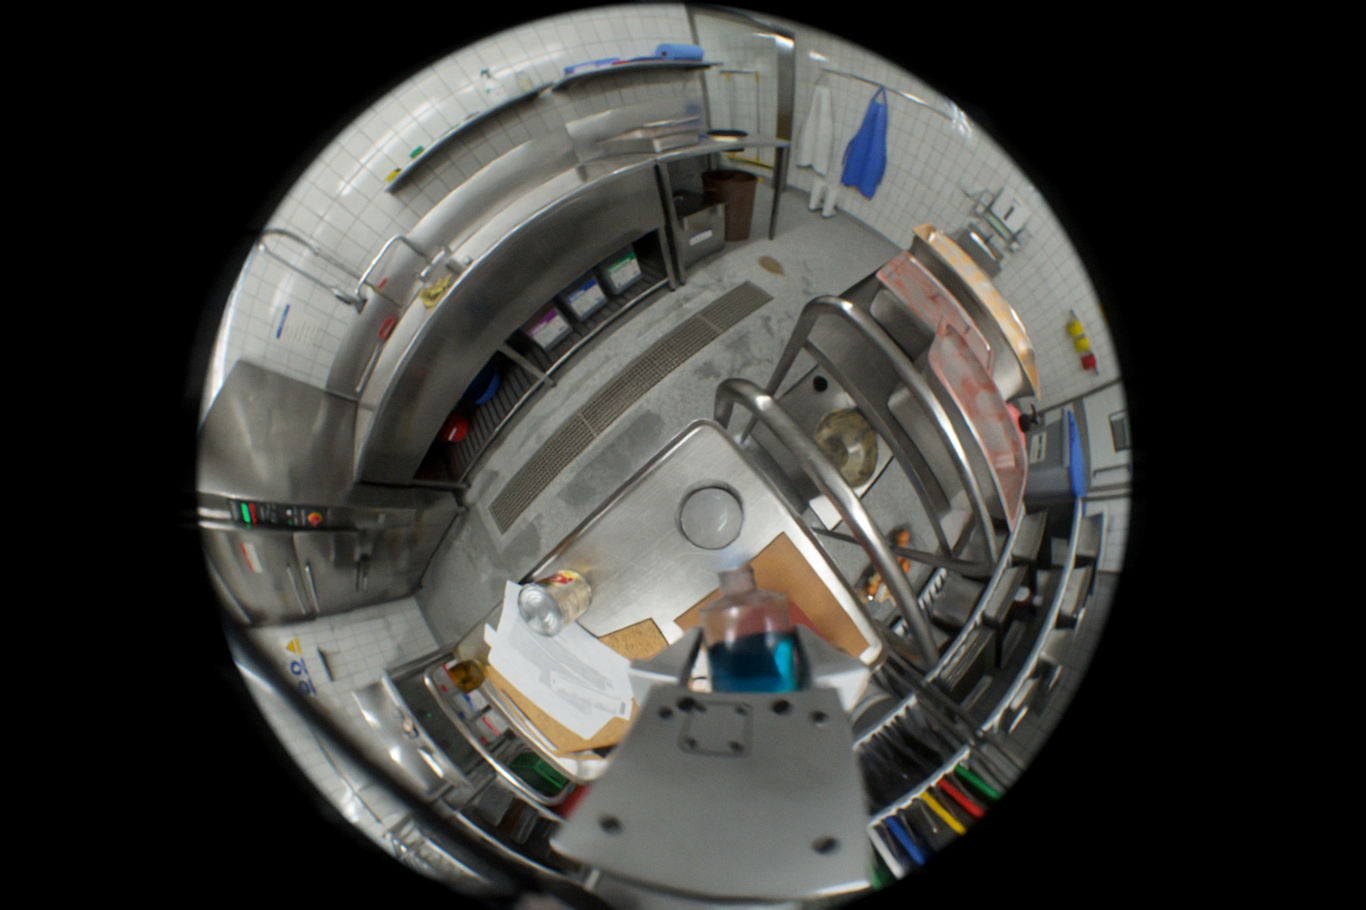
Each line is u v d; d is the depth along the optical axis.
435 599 1.439
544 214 0.482
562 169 0.574
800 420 0.857
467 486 1.392
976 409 0.171
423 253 0.478
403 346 0.744
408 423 0.715
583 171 0.592
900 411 0.262
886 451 0.767
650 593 0.330
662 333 1.286
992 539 0.108
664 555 0.333
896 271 0.214
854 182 0.657
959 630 0.419
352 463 0.574
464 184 0.329
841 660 0.072
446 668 0.974
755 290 1.237
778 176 0.667
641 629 0.321
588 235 0.675
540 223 0.509
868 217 0.923
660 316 1.305
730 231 1.203
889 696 0.491
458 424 1.234
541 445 1.340
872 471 0.683
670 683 0.088
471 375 0.854
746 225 1.141
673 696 0.075
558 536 1.253
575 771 0.294
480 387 1.310
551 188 0.615
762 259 1.241
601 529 0.354
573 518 1.248
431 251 0.527
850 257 1.119
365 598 0.768
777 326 1.170
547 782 0.789
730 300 1.267
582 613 0.344
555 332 1.168
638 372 1.396
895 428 0.286
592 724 0.308
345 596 0.538
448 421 1.285
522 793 0.450
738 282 1.248
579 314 1.174
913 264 0.204
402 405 0.635
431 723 0.610
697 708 0.067
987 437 0.165
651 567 0.335
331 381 0.433
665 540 0.336
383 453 0.663
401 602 1.203
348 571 0.542
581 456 1.280
